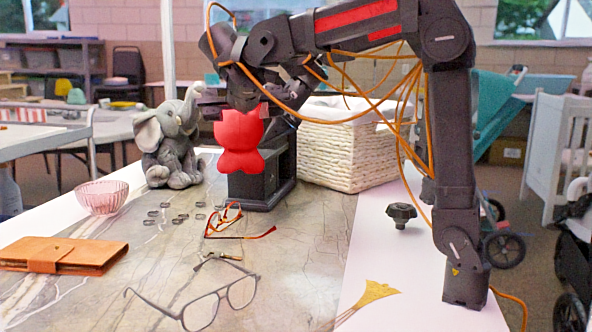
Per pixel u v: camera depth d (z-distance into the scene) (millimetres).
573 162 3115
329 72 5632
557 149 3100
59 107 1857
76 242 806
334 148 1167
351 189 1155
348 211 1043
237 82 722
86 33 6142
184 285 710
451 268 662
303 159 1249
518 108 2528
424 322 626
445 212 638
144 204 1067
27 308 642
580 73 5094
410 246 866
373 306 662
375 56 699
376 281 734
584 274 1949
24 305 649
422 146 1068
